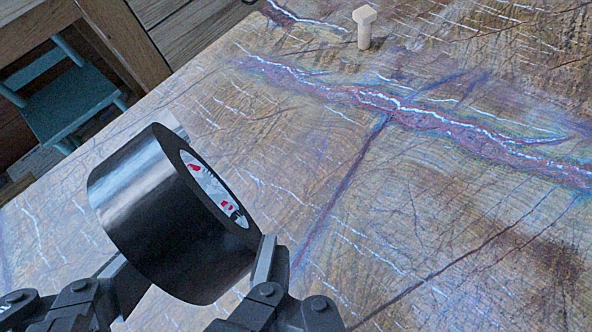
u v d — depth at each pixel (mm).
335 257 329
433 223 329
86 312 100
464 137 372
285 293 115
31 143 1363
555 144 348
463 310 286
